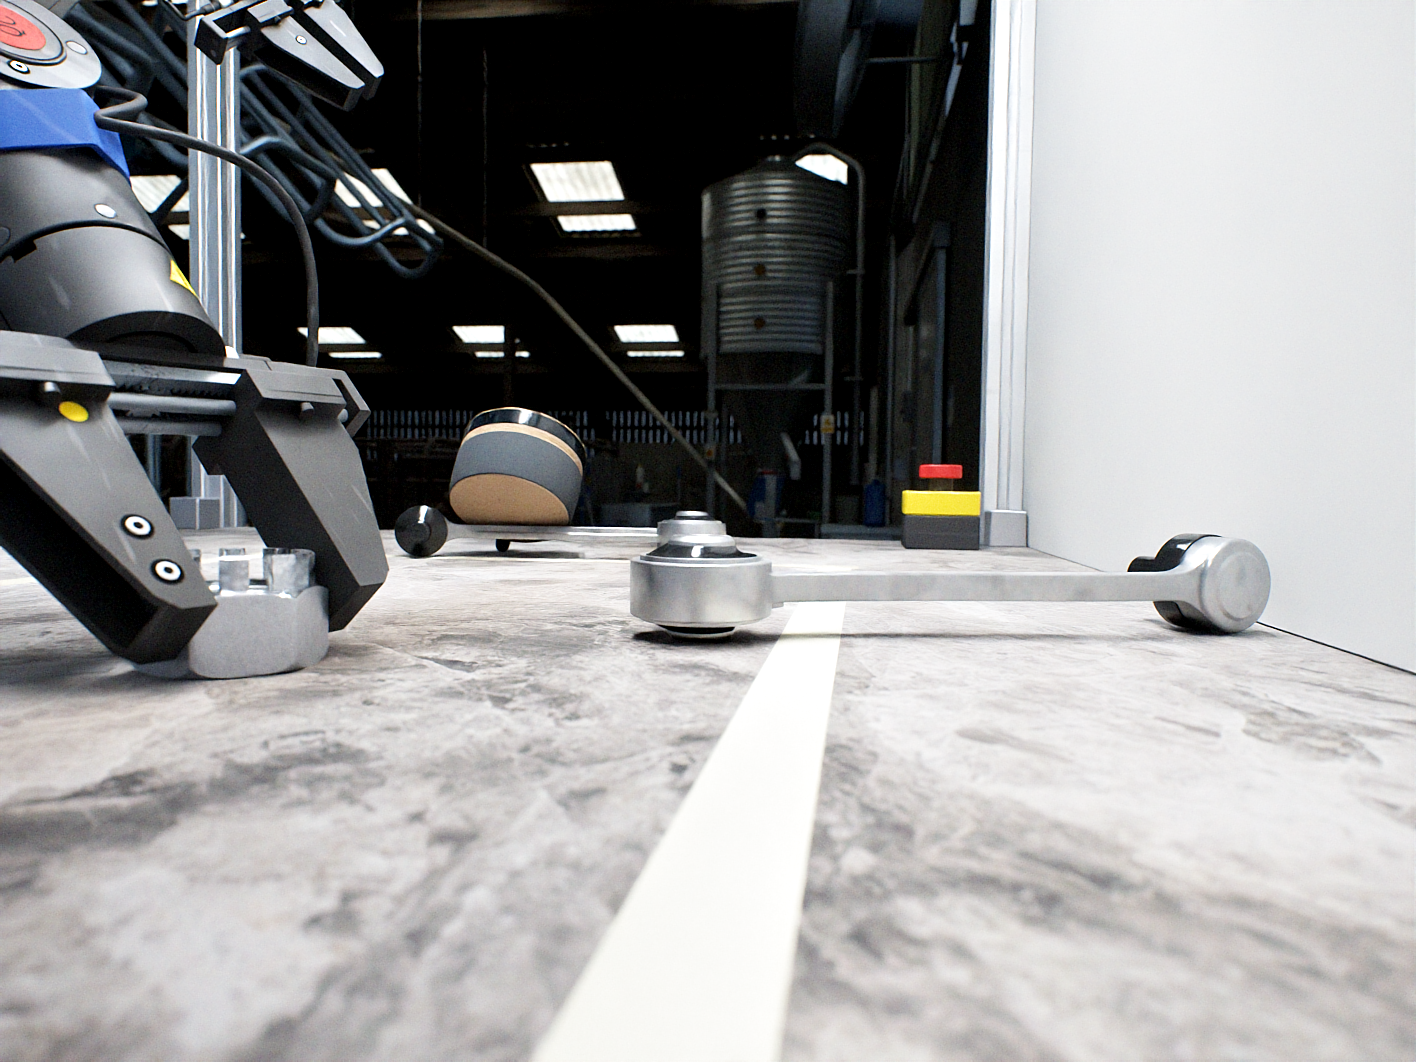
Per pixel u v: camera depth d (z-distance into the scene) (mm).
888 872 137
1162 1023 99
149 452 3599
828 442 9973
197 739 203
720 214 10060
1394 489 309
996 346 1000
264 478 313
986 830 155
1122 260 638
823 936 117
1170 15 547
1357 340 334
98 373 269
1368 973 110
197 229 1127
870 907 126
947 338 4838
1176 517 520
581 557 745
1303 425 373
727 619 327
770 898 127
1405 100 307
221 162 1123
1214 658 322
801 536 11681
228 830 150
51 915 120
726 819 158
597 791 172
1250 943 117
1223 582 367
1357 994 105
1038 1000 103
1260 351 415
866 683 272
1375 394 322
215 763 186
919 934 118
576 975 107
